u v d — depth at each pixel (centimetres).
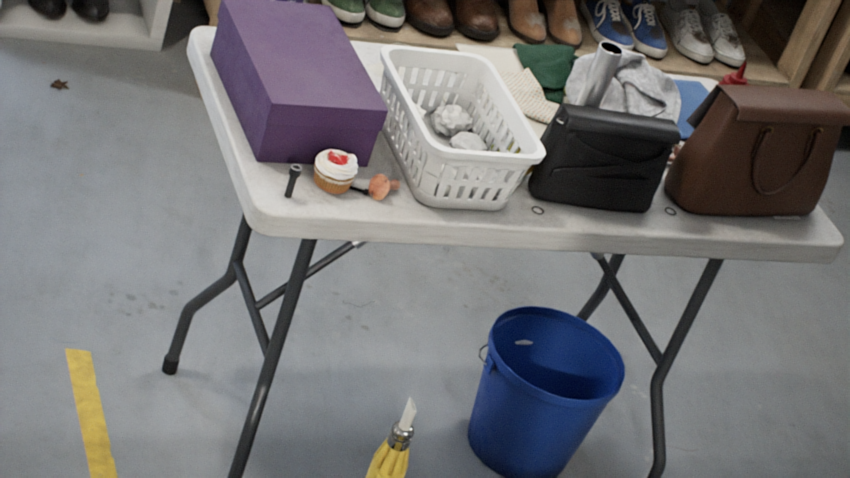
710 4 465.7
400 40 405.1
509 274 376.6
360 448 313.5
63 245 336.0
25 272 325.4
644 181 261.7
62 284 325.9
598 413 312.1
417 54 264.1
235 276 293.0
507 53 298.9
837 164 473.3
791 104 268.1
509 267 378.9
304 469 304.2
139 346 318.0
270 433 309.3
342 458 309.7
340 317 344.6
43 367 304.9
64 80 386.1
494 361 308.3
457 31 418.4
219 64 262.3
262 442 306.6
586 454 332.5
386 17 404.4
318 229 240.4
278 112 240.7
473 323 357.1
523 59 295.8
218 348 324.6
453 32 417.3
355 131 248.4
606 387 320.1
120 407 302.6
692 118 271.0
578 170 257.2
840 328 401.1
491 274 374.4
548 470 318.4
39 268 327.7
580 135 254.4
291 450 307.3
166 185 364.1
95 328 318.3
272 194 240.0
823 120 269.8
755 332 388.1
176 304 331.7
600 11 440.0
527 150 252.7
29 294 320.4
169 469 293.6
